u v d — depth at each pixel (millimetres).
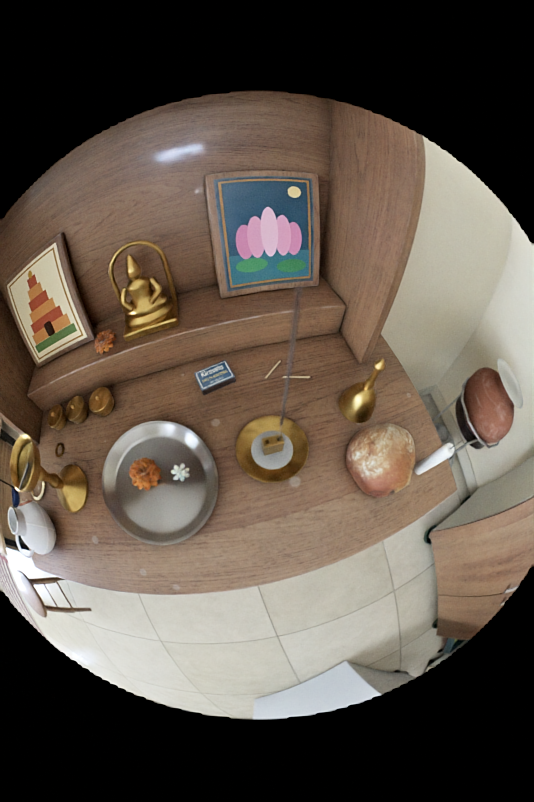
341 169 189
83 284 290
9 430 500
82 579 209
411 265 439
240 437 326
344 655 547
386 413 350
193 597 796
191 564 251
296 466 307
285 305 366
